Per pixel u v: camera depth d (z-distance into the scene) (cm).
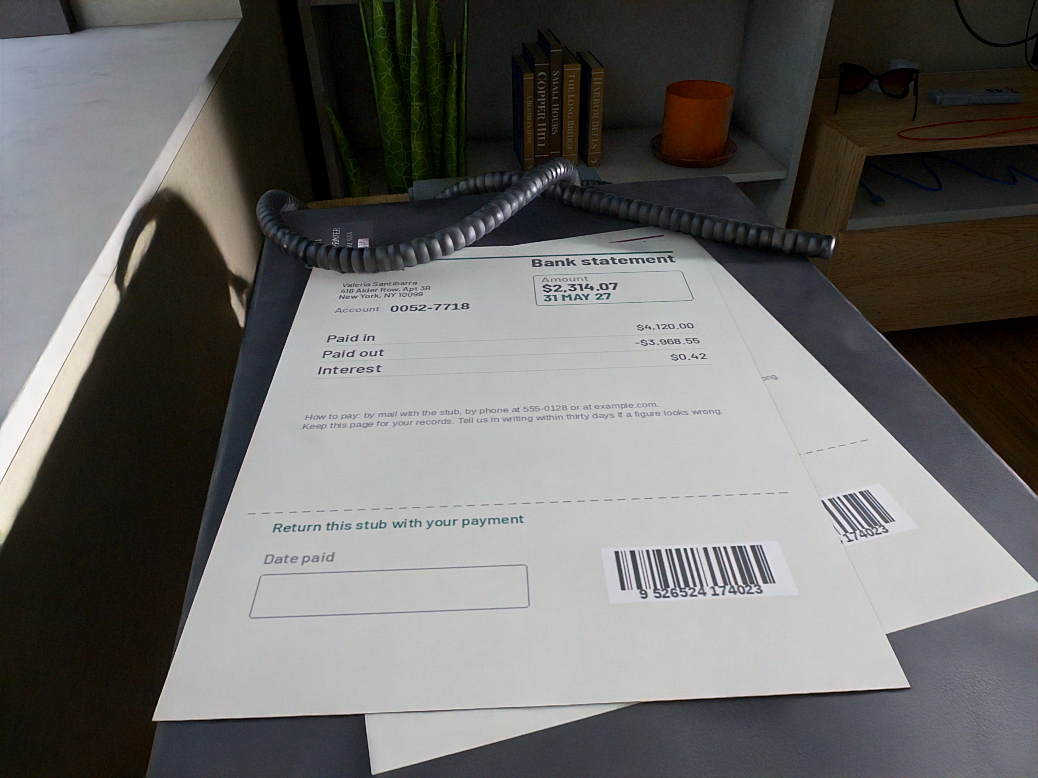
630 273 40.1
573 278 39.8
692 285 39.0
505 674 21.8
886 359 33.8
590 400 31.7
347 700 21.2
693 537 25.7
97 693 33.3
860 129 137.8
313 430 30.5
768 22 143.7
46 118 57.4
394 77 92.3
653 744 20.2
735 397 31.7
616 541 25.6
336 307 37.9
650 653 22.2
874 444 29.3
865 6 157.1
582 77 141.1
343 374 33.5
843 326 35.9
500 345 35.0
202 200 59.8
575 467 28.5
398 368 33.7
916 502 26.8
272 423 30.9
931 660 21.9
